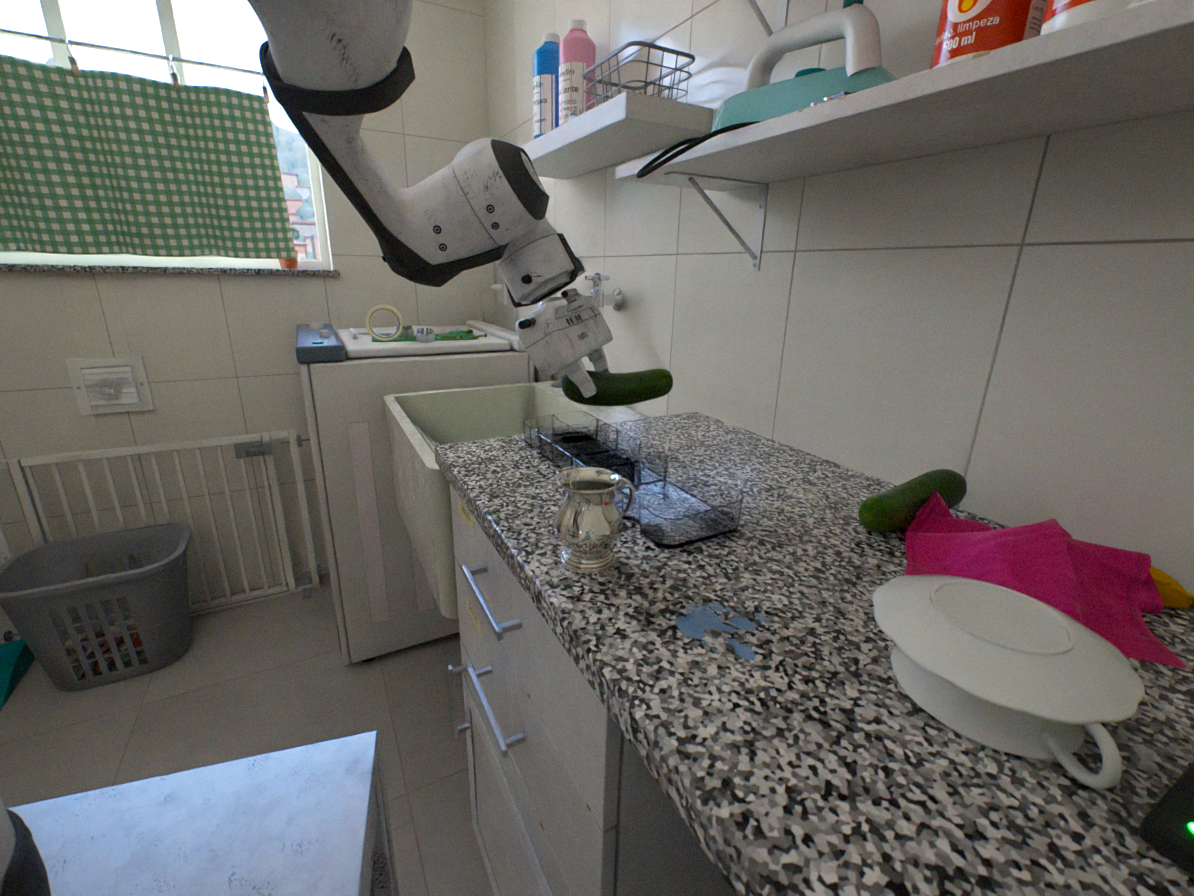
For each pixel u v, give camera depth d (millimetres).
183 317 1653
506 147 531
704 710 332
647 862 495
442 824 1151
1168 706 344
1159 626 424
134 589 1451
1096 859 252
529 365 1580
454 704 913
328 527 1427
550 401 1416
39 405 1549
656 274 1121
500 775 768
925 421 660
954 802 277
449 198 528
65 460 1539
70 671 1453
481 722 843
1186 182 444
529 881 704
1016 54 361
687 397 1079
